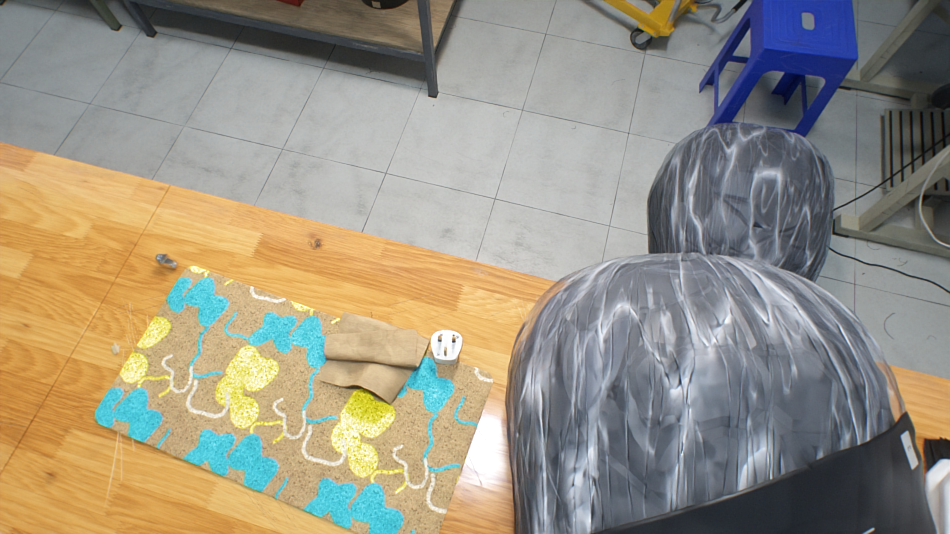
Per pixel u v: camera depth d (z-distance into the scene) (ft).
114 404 2.885
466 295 3.110
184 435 2.816
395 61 7.102
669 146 6.513
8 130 6.754
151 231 3.305
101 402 2.890
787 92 6.682
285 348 2.992
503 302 3.090
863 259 5.893
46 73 7.110
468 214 6.187
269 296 3.114
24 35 7.379
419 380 2.911
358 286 3.142
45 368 2.979
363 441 2.792
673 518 1.891
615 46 7.149
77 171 3.485
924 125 6.222
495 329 3.028
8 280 3.190
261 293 3.122
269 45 7.247
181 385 2.919
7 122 6.803
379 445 2.783
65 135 6.712
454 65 7.060
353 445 2.785
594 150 6.505
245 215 3.339
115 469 2.765
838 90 6.808
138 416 2.858
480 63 7.067
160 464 2.772
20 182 3.458
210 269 3.199
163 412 2.864
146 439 2.811
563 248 6.001
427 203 6.252
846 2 5.372
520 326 3.033
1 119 6.822
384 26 6.386
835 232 5.983
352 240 3.260
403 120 6.723
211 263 3.214
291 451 2.777
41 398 2.914
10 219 3.352
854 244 5.966
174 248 3.257
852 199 6.189
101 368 2.974
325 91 6.923
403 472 2.729
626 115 6.703
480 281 3.143
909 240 5.792
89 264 3.223
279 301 3.101
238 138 6.655
